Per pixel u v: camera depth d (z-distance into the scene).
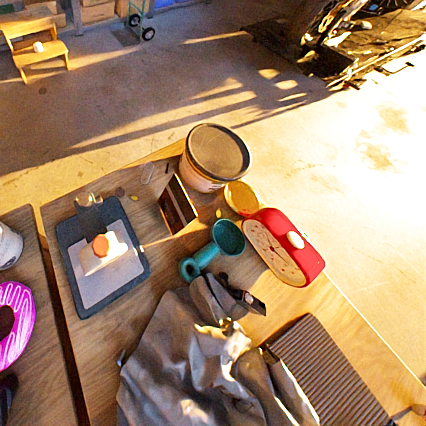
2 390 0.297
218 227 0.412
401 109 1.733
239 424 0.246
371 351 0.315
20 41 2.091
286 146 1.493
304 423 0.249
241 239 0.387
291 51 1.457
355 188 1.313
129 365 0.282
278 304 0.346
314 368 0.300
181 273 0.352
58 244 0.379
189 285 0.358
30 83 1.844
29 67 1.978
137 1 2.357
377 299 0.985
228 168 0.383
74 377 0.485
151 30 2.203
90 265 0.266
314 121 1.638
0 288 0.372
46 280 0.405
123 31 2.394
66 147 1.455
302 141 1.521
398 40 1.712
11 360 0.322
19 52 1.772
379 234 1.155
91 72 1.950
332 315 0.338
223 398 0.272
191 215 0.307
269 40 1.569
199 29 2.460
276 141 1.517
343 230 1.164
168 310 0.322
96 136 1.515
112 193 0.452
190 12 2.717
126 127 1.569
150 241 0.398
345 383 0.292
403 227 1.179
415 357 0.872
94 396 0.284
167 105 1.713
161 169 0.488
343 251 1.102
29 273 0.410
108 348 0.311
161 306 0.332
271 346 0.313
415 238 1.146
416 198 1.281
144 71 1.973
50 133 1.524
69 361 0.490
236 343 0.272
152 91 1.810
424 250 1.112
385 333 0.915
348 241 1.131
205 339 0.278
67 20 2.364
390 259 1.084
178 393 0.262
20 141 1.477
